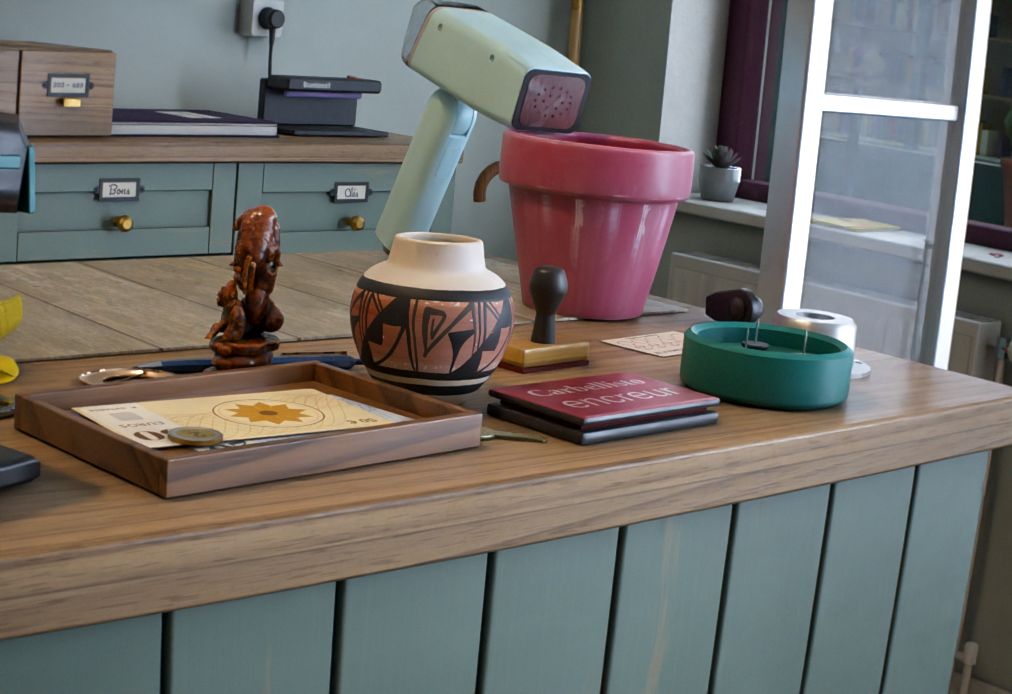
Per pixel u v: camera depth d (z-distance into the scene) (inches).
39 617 24.73
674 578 35.90
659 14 126.14
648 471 33.41
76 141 89.41
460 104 52.82
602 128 131.51
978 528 105.23
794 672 39.83
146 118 96.56
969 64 60.04
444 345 34.79
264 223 35.48
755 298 48.79
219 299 35.71
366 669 30.47
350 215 104.03
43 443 30.35
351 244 104.22
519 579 32.67
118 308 43.27
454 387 35.54
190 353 39.13
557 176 46.42
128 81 107.01
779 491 36.53
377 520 28.90
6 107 88.09
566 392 35.90
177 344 39.53
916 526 42.17
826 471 37.59
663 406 35.46
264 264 35.73
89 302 43.73
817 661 40.41
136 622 26.86
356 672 30.32
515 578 32.59
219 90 111.83
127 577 25.68
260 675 28.82
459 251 35.24
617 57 129.74
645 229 47.37
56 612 24.92
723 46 129.91
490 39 50.05
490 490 30.57
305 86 104.35
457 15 51.64
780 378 38.37
